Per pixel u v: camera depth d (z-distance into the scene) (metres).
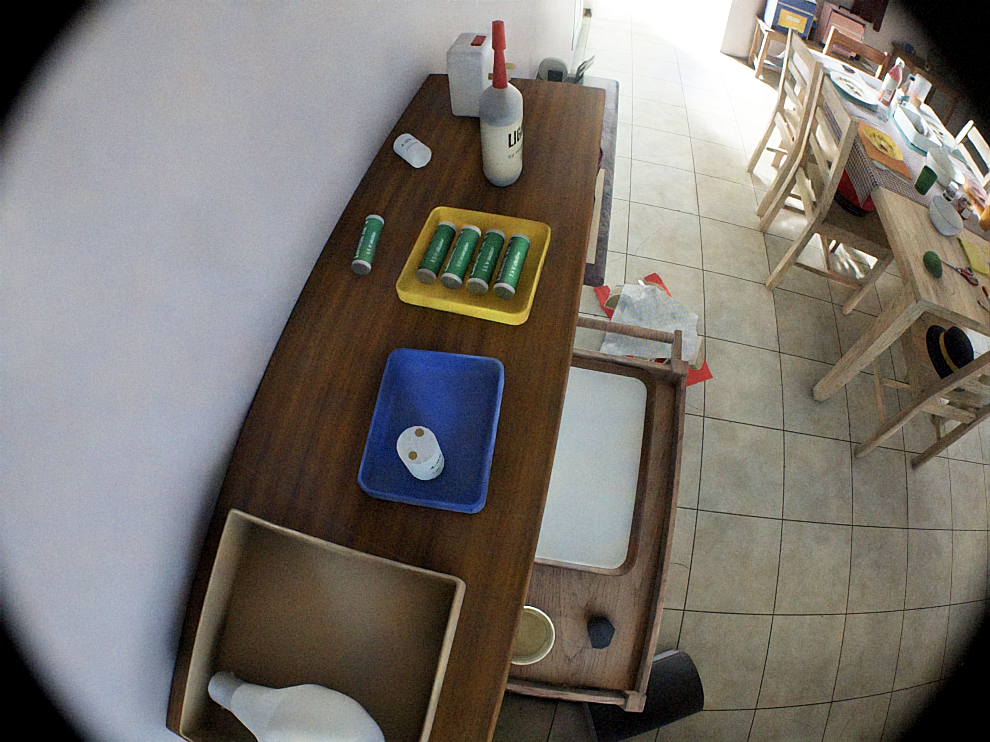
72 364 0.151
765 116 2.489
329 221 0.366
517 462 0.281
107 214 0.155
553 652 0.685
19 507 0.121
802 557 1.340
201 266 0.231
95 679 0.150
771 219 1.913
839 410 1.576
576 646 0.687
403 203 0.382
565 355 0.312
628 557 0.743
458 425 0.291
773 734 1.059
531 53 1.132
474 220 0.362
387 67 0.387
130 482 0.195
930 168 1.062
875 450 1.487
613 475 0.815
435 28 0.467
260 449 0.289
